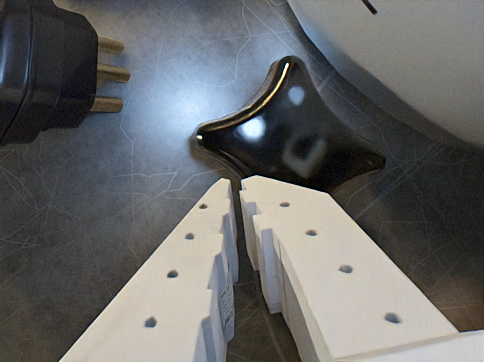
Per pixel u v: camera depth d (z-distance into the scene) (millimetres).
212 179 134
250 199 90
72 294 127
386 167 134
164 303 66
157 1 151
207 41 147
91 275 128
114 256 129
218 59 145
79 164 137
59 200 134
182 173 135
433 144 136
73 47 118
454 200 131
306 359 69
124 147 138
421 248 128
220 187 97
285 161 105
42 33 107
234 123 110
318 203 85
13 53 101
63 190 135
